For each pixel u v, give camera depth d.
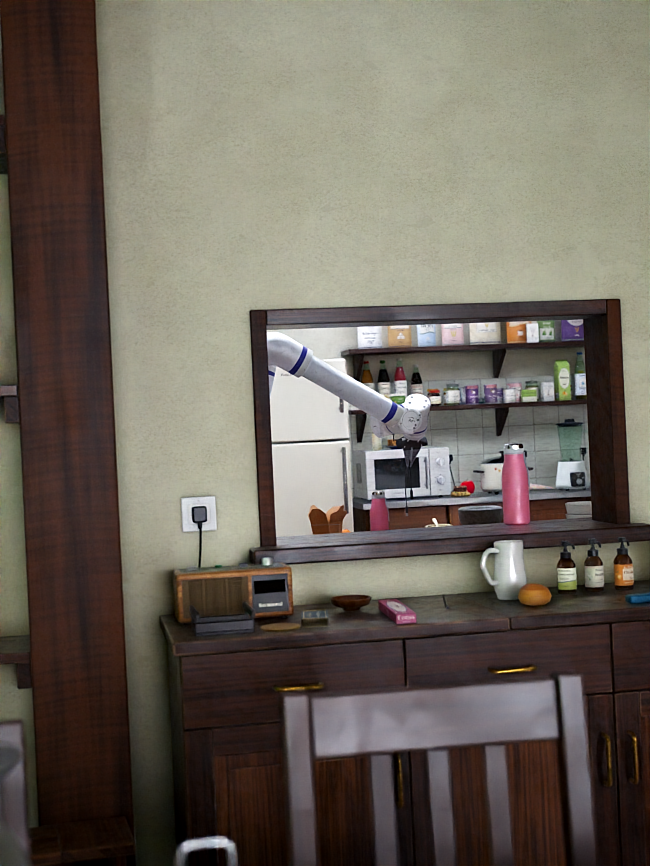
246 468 3.354
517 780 3.014
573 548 3.292
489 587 3.470
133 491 3.302
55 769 2.994
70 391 3.002
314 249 3.387
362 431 7.453
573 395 7.777
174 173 3.323
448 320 3.479
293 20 3.379
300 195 3.381
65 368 3.000
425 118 3.441
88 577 3.008
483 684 1.858
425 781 2.973
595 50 3.527
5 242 3.247
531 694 1.863
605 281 3.530
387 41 3.423
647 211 3.552
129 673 3.299
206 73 3.338
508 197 3.482
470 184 3.463
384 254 3.420
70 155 3.003
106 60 3.293
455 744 1.842
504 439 7.699
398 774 2.925
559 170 3.507
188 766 2.876
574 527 3.481
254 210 3.359
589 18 3.524
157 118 3.315
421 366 7.616
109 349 3.018
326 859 2.933
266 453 3.353
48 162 2.994
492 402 7.484
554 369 7.625
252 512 3.356
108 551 3.016
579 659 3.040
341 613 3.174
